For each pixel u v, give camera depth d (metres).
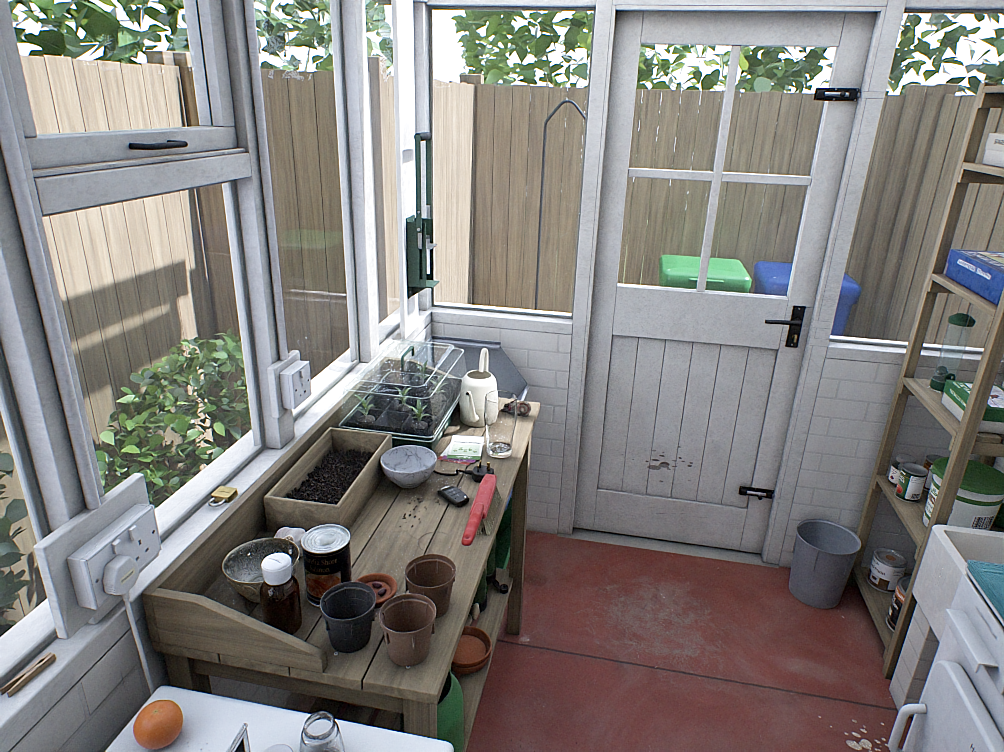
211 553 1.248
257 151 1.350
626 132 2.293
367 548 1.376
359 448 1.685
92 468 0.982
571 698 2.095
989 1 1.946
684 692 2.129
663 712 2.057
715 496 2.736
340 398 1.848
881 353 2.347
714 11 2.107
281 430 1.564
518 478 2.103
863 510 2.527
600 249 2.453
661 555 2.770
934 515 1.983
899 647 2.151
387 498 1.549
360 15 1.758
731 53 2.153
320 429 1.659
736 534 2.768
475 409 1.869
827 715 2.066
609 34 2.157
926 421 2.401
